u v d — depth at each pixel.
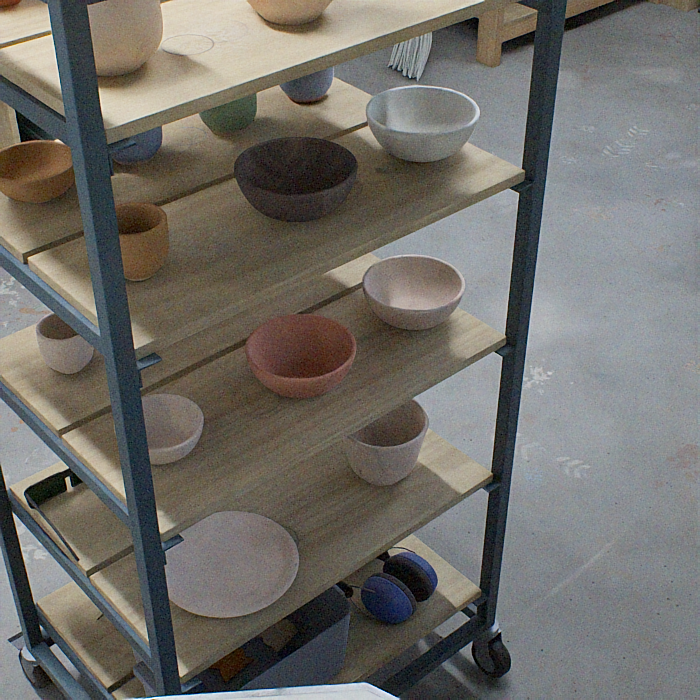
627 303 3.069
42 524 1.753
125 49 1.109
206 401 1.558
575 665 2.135
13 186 1.393
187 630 1.589
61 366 1.578
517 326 1.662
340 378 1.526
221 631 1.588
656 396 2.759
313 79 1.641
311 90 1.651
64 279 1.307
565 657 2.150
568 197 3.520
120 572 1.673
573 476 2.539
